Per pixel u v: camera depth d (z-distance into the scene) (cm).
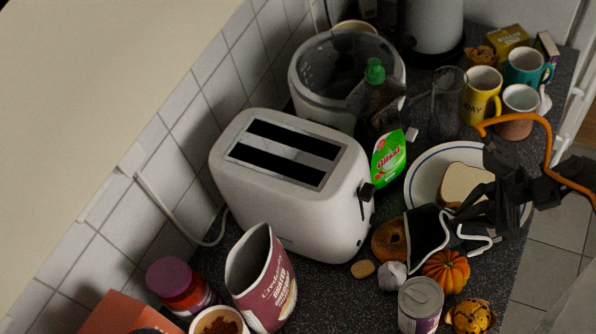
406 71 99.3
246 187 65.6
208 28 26.7
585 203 198.0
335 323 76.5
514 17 103.6
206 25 26.5
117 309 56.4
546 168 60.4
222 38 69.6
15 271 20.1
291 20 86.4
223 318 68.2
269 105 89.2
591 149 209.3
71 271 57.0
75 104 20.2
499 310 78.1
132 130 23.9
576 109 185.4
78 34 19.1
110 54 21.1
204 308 68.4
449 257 74.2
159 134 63.8
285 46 87.5
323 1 95.7
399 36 89.5
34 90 18.2
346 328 76.2
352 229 72.9
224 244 81.7
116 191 59.8
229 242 81.9
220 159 65.8
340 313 77.2
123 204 61.7
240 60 75.7
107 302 56.8
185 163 71.2
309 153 66.5
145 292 72.1
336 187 64.4
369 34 79.5
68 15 18.4
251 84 81.1
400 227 81.4
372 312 77.4
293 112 94.0
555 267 185.5
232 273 63.6
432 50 96.2
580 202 198.1
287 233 73.6
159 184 67.2
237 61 75.1
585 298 91.9
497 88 85.1
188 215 76.3
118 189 60.0
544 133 93.5
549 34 94.6
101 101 21.5
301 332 75.7
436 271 73.7
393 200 86.1
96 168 22.5
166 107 63.4
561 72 100.5
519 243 83.3
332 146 67.9
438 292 67.6
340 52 72.5
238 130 68.0
